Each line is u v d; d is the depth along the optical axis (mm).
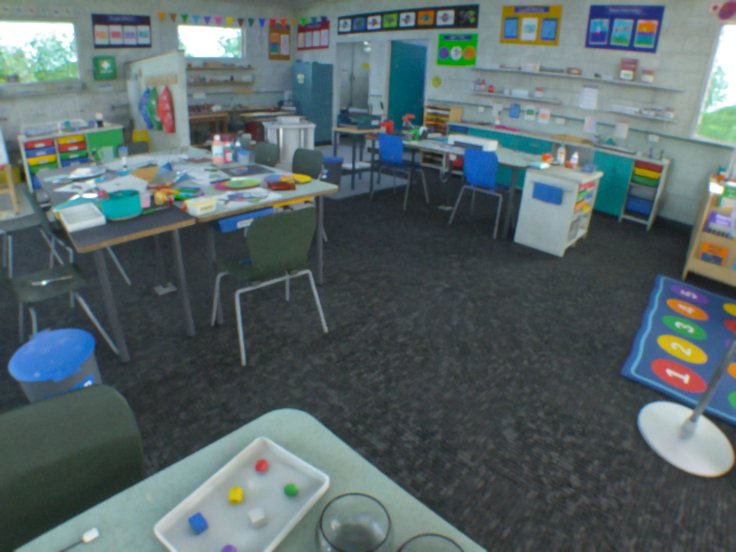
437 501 1215
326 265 2835
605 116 4443
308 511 510
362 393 1687
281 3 7309
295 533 478
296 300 2376
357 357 1912
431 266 2894
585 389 1716
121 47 5705
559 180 3014
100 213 1669
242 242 3160
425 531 488
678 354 1944
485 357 1940
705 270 2719
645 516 1118
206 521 462
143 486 516
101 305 2189
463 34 5427
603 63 4257
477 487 1263
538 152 4711
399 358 1917
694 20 3455
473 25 5273
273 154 3336
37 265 2620
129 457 640
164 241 3124
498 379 1788
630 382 1751
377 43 6549
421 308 2353
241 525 478
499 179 5198
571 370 1845
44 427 553
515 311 2355
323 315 2241
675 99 3824
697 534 1047
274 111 6091
